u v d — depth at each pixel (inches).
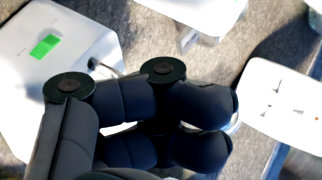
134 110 8.85
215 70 19.86
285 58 23.70
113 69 11.76
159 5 12.75
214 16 12.08
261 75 20.90
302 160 42.57
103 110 8.74
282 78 20.66
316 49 25.77
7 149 13.91
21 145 13.16
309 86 20.33
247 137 23.78
